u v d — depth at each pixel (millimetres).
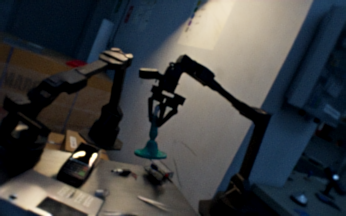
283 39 965
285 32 966
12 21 3152
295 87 946
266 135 1045
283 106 1018
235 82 1117
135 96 2015
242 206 876
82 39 3625
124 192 814
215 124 1145
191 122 1299
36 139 679
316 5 911
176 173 1280
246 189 856
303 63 965
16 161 696
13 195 503
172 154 1357
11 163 690
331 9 948
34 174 622
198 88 1334
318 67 888
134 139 1801
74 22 3506
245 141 1000
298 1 950
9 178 627
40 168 735
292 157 1195
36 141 732
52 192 579
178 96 671
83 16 3529
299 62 977
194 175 1164
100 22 3656
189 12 1666
